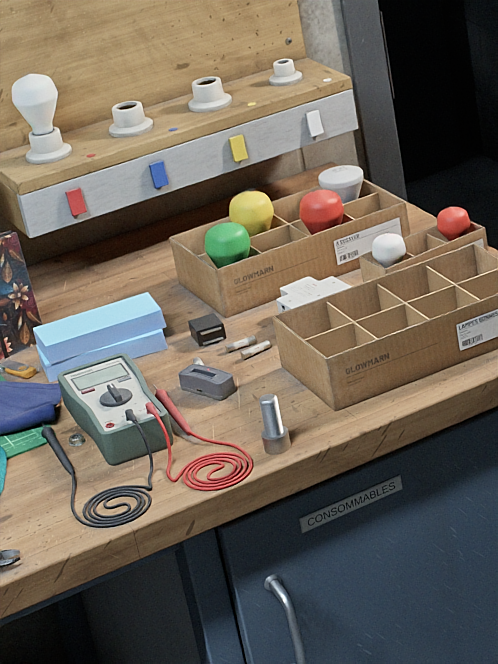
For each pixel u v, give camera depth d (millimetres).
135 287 2438
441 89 4951
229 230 2305
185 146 2457
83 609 2722
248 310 2333
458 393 2075
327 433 2026
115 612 2552
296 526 2045
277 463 1981
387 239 2293
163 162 2441
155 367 2221
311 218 2364
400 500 2114
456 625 2227
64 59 2463
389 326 2153
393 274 2218
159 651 2408
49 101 2371
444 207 4813
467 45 4974
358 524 2092
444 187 4935
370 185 2482
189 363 2219
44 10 2426
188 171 2472
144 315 2240
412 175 4991
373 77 2745
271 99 2517
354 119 2588
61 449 2046
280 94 2531
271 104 2508
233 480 1956
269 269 2329
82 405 2064
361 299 2206
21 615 1915
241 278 2311
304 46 2657
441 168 5036
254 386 2146
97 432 2016
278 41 2631
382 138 2790
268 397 1982
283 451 1999
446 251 2326
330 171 2473
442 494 2146
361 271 2329
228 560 2011
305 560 2067
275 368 2181
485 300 2123
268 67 2636
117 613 2544
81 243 2586
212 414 2097
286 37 2636
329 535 2074
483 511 2190
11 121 2451
